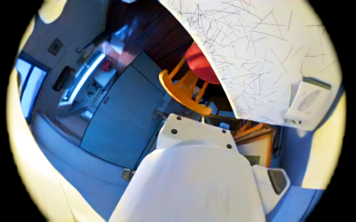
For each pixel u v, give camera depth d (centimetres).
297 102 16.8
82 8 35.5
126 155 159.4
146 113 179.4
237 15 13.2
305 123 17.6
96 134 124.5
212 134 9.8
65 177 56.7
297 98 16.0
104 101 131.1
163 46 133.1
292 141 50.5
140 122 173.6
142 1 66.2
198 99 84.4
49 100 79.7
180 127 9.7
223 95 165.6
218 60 30.0
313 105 10.1
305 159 16.8
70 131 157.3
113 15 93.7
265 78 23.1
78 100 277.5
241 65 26.0
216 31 20.8
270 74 20.5
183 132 9.1
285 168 45.0
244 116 49.6
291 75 14.3
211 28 20.7
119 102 146.8
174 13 20.7
